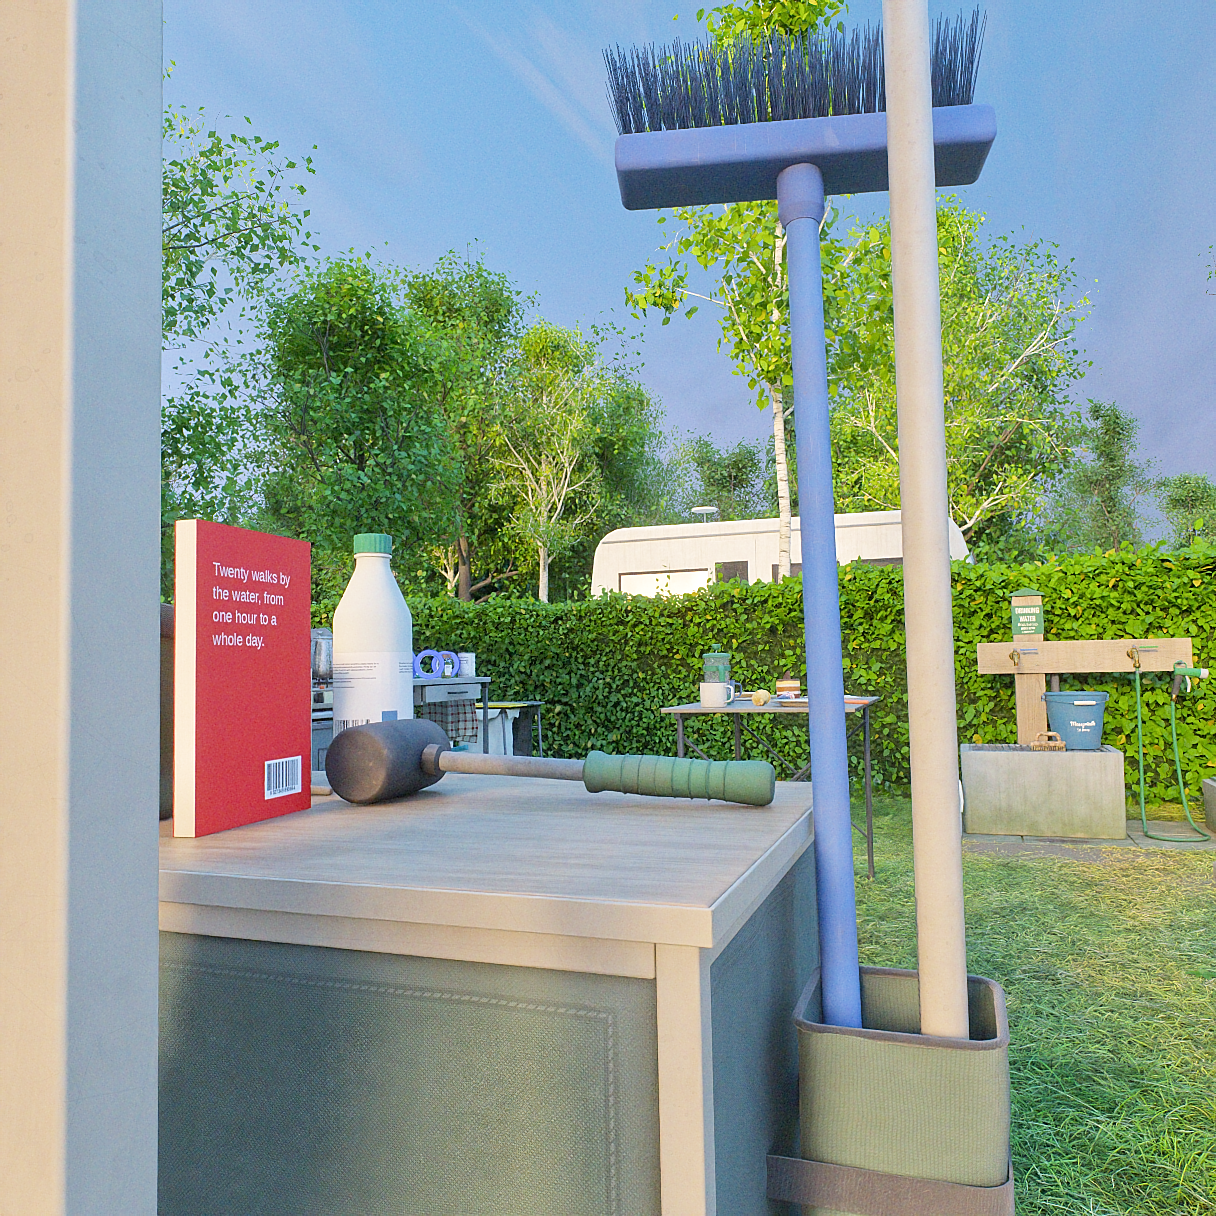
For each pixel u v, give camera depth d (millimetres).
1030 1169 1496
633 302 5592
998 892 3392
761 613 5685
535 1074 413
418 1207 430
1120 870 3702
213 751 577
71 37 198
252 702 614
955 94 679
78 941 191
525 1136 414
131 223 210
